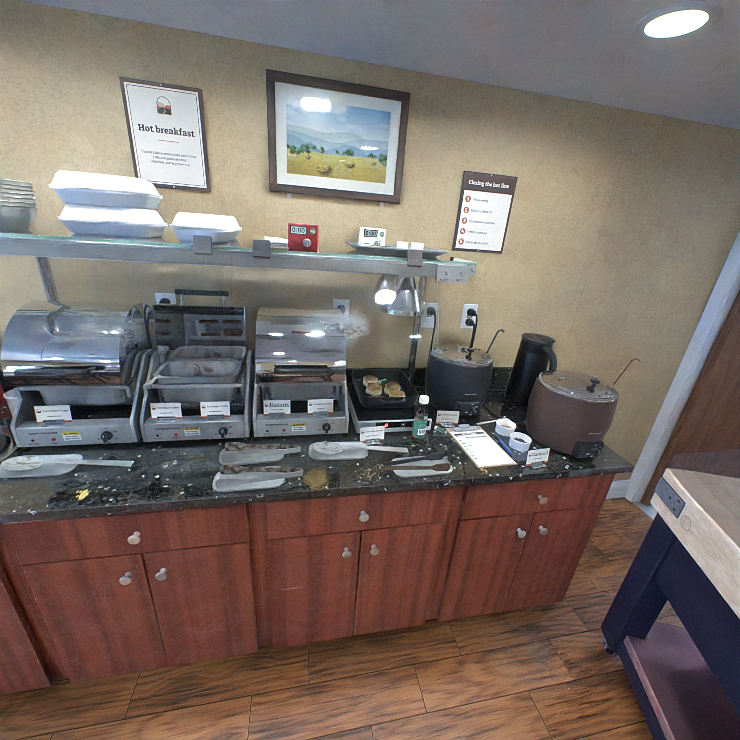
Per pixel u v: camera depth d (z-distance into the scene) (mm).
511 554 1364
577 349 1872
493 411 1568
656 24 883
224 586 1138
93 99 1120
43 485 961
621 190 1578
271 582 1172
